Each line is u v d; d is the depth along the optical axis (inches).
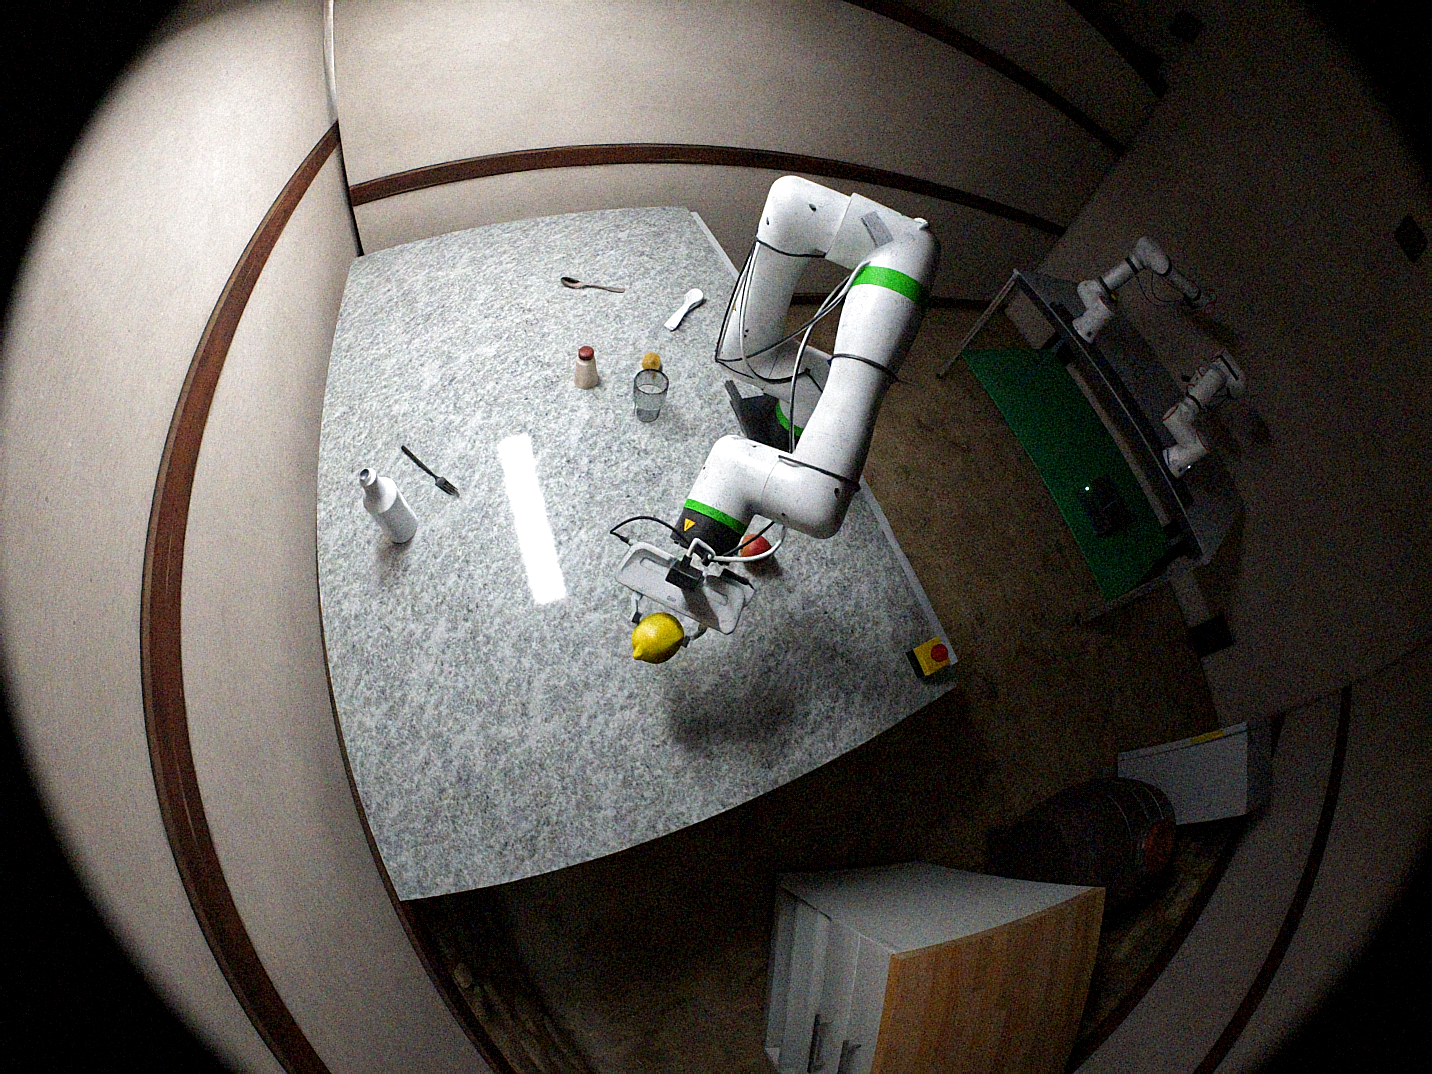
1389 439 35.00
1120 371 77.74
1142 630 95.04
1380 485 39.45
